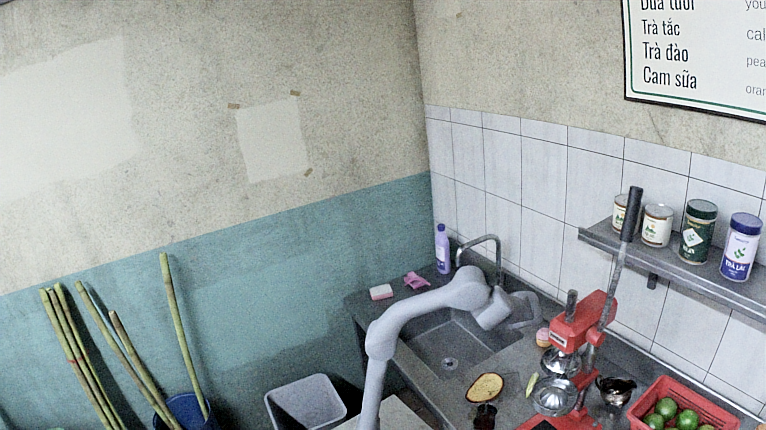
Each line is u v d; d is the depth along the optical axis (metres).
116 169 1.257
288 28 1.416
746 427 0.646
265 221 1.585
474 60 1.388
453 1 1.383
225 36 1.319
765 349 0.620
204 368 1.617
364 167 1.726
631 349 1.015
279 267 1.666
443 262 1.747
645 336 0.977
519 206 1.384
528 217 1.355
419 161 1.846
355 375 2.025
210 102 1.363
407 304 0.785
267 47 1.402
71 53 1.066
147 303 1.429
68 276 1.244
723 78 0.620
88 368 1.247
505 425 0.974
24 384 1.205
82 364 1.212
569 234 1.195
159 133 1.303
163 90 1.269
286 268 1.682
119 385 1.437
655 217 0.770
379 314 1.559
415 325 1.677
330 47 1.513
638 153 0.896
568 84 1.049
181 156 1.364
